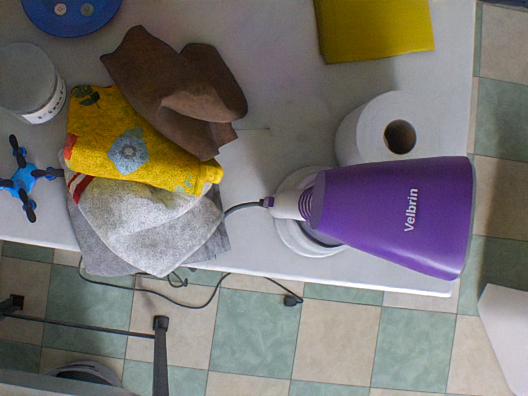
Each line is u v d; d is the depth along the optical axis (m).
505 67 1.781
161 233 0.783
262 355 1.713
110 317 1.722
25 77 0.727
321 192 0.591
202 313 1.723
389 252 0.575
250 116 0.844
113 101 0.808
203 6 0.857
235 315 1.723
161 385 1.097
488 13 1.795
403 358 1.711
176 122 0.758
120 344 1.716
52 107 0.781
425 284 0.825
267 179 0.837
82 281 1.731
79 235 0.796
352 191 0.574
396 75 0.849
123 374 1.709
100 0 0.853
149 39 0.820
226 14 0.856
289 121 0.843
